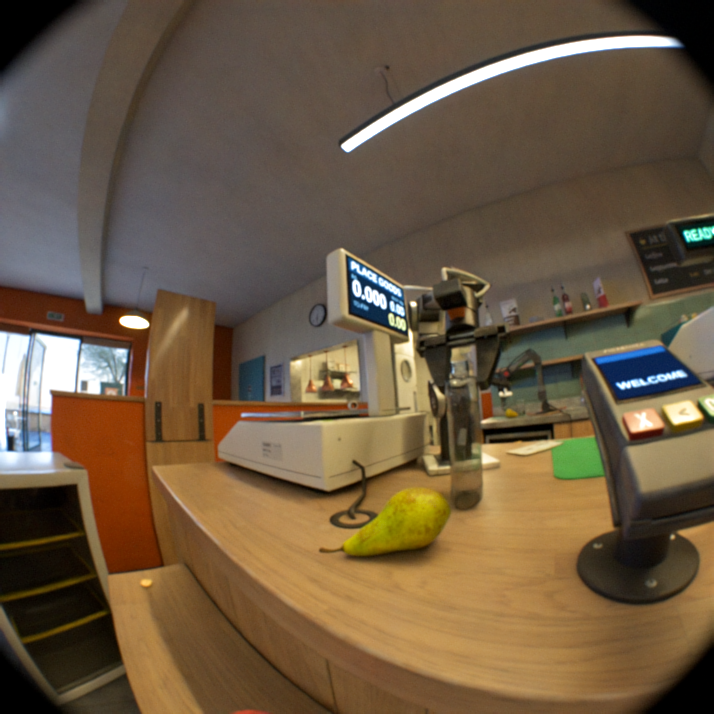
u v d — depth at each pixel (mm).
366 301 514
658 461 57
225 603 269
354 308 480
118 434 1087
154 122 1053
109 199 1497
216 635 222
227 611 267
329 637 102
